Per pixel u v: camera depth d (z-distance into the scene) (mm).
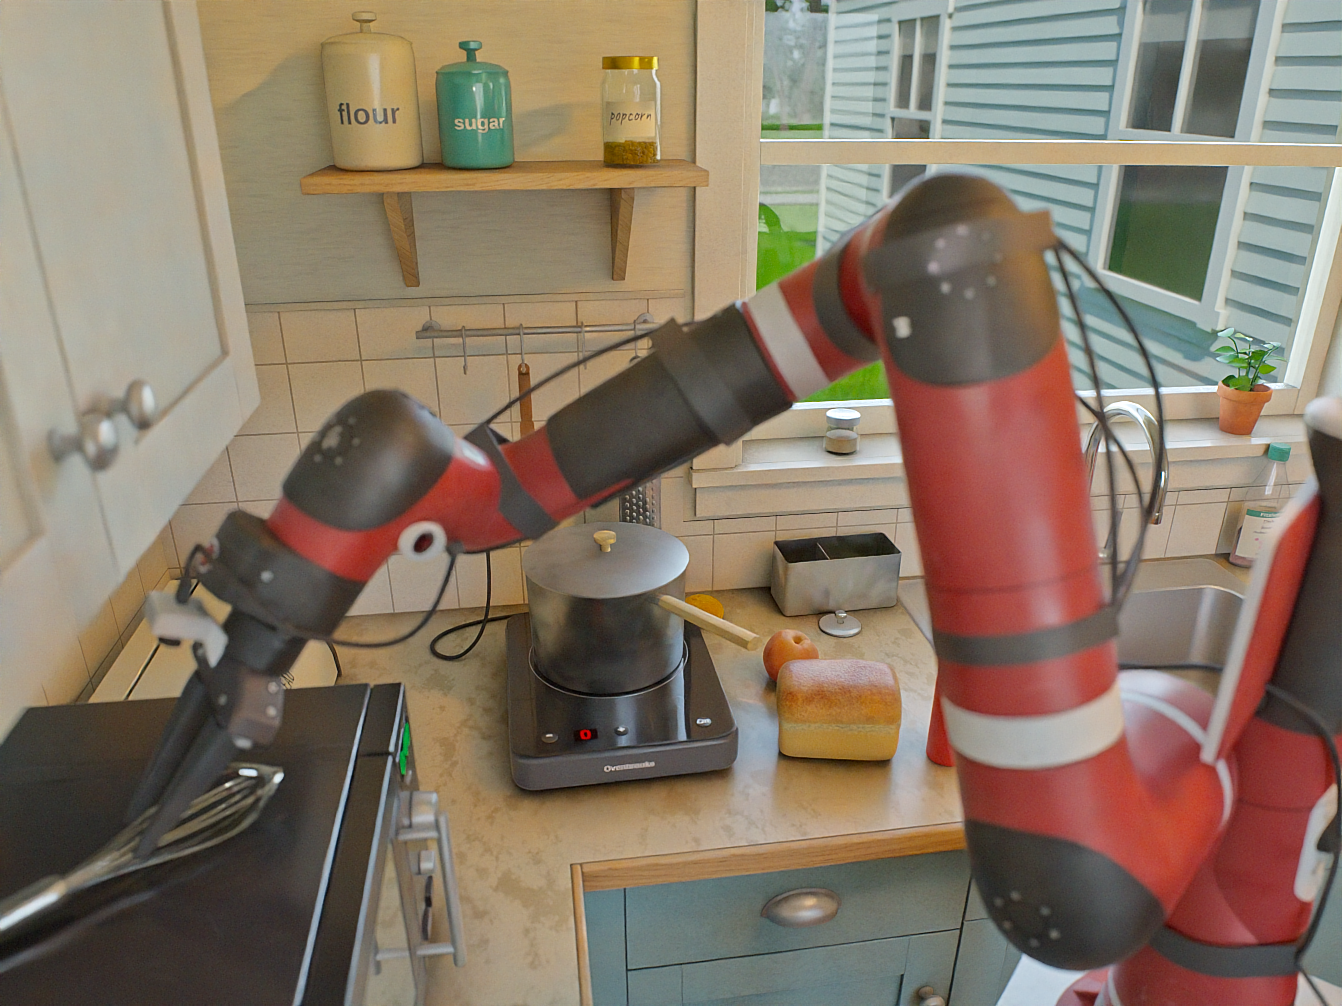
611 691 1292
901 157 1554
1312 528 601
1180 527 1786
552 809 1184
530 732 1219
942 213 530
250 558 630
